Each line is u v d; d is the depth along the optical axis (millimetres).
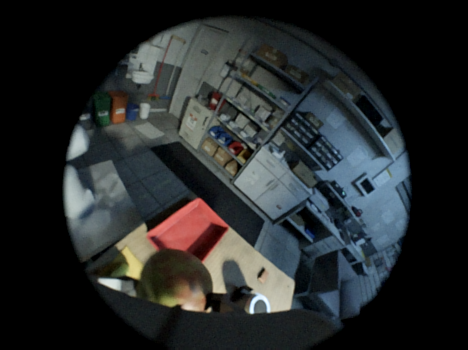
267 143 2044
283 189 1823
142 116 1979
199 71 1956
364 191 1560
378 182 1453
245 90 1786
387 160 1269
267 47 1113
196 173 1954
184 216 507
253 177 1958
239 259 522
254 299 349
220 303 79
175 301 67
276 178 1797
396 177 1266
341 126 1437
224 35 1418
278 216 2076
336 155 1631
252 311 319
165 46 1336
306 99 1493
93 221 382
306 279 1794
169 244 409
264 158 1743
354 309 980
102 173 511
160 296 66
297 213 2188
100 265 246
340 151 1473
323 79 1263
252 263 542
